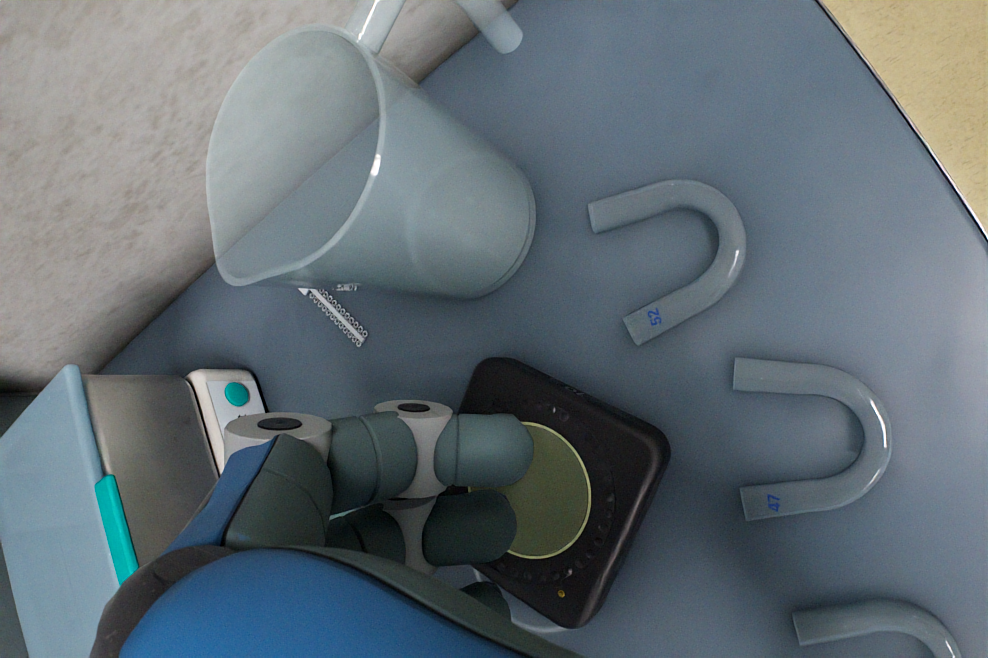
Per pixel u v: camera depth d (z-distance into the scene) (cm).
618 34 26.2
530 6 28.5
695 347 24.1
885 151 20.9
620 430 23.6
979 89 78.9
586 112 26.8
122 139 27.2
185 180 31.8
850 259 21.5
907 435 20.3
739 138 23.6
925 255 20.2
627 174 25.8
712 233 24.0
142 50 23.4
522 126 28.4
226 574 6.6
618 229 25.9
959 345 19.6
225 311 38.4
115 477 24.8
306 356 34.7
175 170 30.7
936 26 81.7
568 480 24.6
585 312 26.5
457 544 18.6
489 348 28.8
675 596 24.1
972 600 18.9
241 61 26.2
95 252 33.8
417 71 31.6
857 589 20.8
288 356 35.4
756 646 22.4
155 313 43.0
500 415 18.2
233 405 33.7
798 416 22.2
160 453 28.6
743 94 23.5
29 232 29.8
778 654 22.0
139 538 25.7
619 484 23.5
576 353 26.6
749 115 23.4
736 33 23.7
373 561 6.7
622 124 26.0
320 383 34.1
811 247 22.2
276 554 6.9
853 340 21.3
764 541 22.5
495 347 28.6
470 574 28.8
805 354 22.1
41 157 25.8
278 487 10.8
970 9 79.1
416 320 31.0
